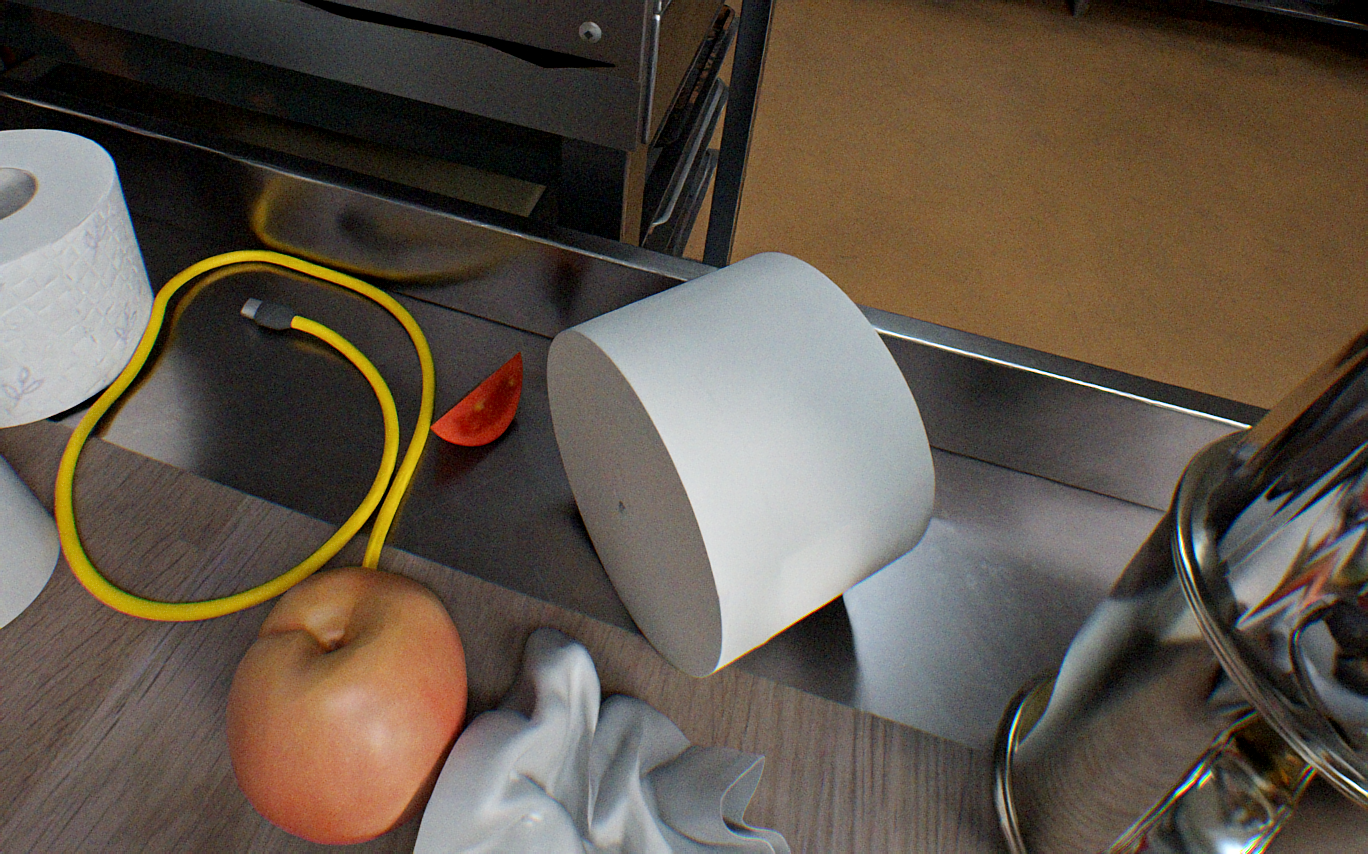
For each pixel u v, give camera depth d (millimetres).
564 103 435
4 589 331
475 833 259
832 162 1993
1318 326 1667
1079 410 399
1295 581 196
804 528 293
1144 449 400
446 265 474
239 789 301
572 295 457
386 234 475
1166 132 2194
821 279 348
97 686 323
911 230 1819
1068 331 1615
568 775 299
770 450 295
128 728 313
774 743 325
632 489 323
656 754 306
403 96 464
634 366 307
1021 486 425
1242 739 208
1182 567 225
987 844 303
